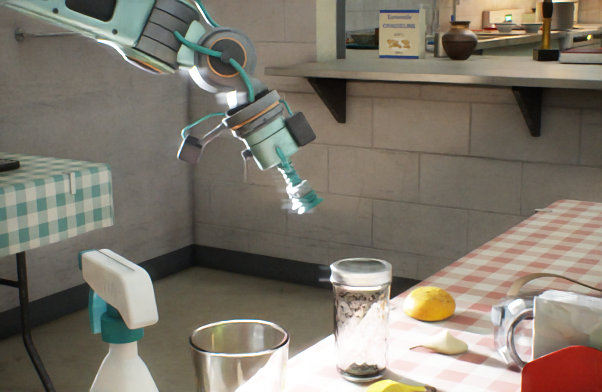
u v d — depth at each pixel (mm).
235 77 1041
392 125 3637
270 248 4055
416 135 3591
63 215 2451
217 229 4190
